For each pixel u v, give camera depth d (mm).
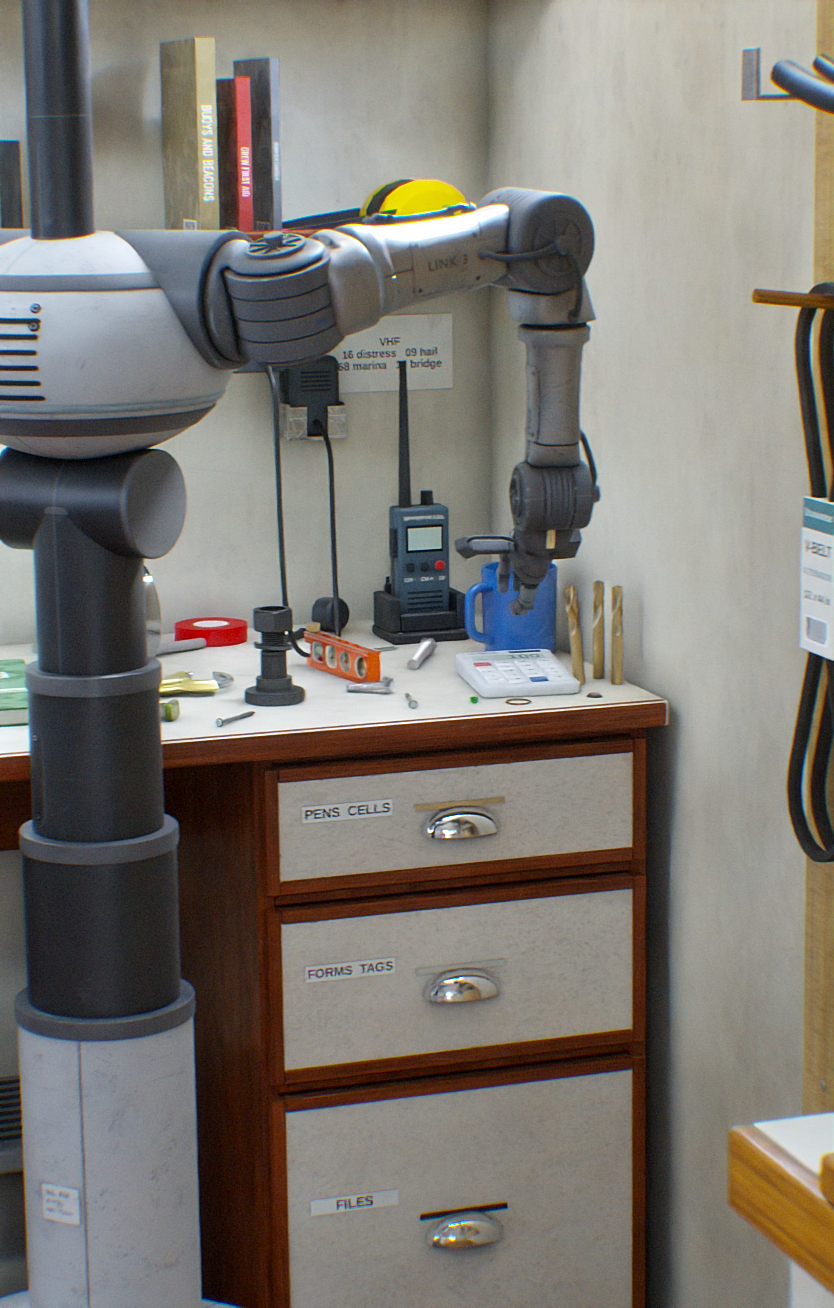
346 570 3198
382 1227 2771
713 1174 2754
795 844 2521
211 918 2871
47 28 2210
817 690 2422
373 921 2711
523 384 3107
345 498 3183
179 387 2220
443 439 3207
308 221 3055
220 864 2816
